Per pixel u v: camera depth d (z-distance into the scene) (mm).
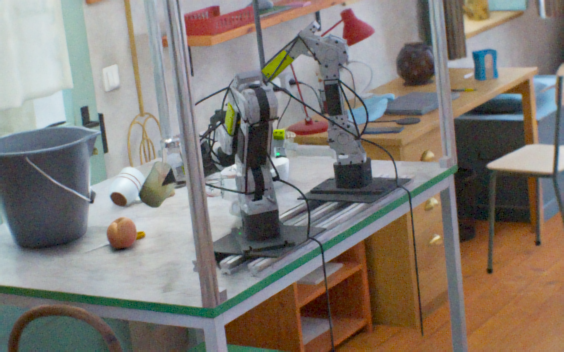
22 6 4633
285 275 3398
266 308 4991
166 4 2988
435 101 5624
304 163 4356
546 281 5702
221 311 3162
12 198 3708
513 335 5170
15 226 3748
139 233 3768
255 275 3328
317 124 5464
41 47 4287
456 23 6459
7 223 3772
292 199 3960
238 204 3789
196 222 3104
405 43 6123
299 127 5452
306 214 3680
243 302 3252
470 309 5494
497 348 5067
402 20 6440
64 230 3750
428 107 5538
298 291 5076
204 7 5167
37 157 3657
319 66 5849
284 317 4959
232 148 3507
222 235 3690
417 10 6560
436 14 4021
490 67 6046
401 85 6151
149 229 3826
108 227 3658
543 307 5415
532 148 5982
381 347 5216
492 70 6054
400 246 5306
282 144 3900
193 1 5109
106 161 4736
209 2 5192
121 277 3433
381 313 5431
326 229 3520
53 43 4373
